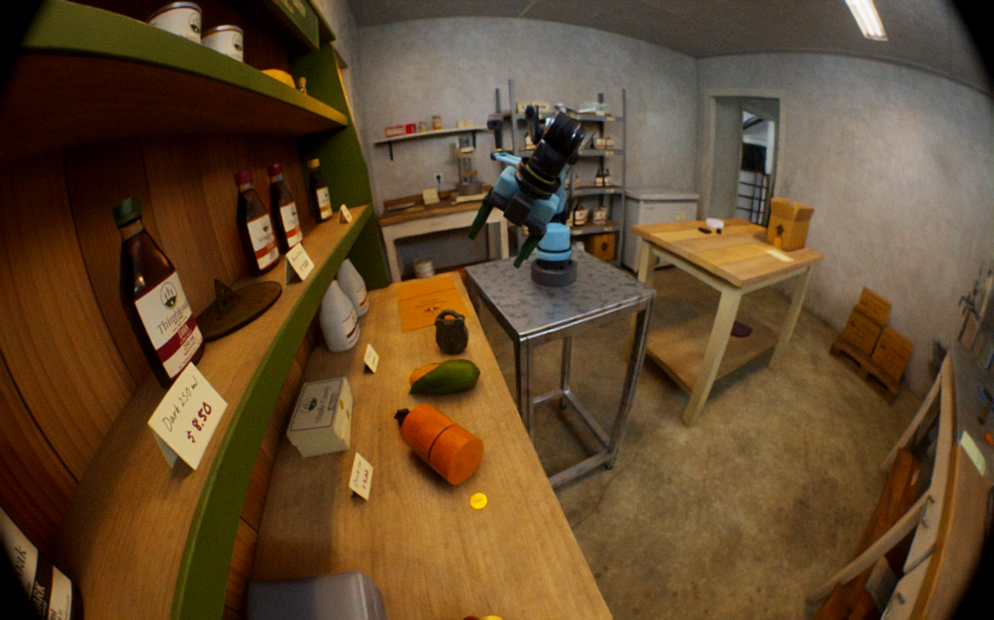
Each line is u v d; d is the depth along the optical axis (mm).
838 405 1211
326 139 797
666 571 847
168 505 90
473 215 2487
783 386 1516
